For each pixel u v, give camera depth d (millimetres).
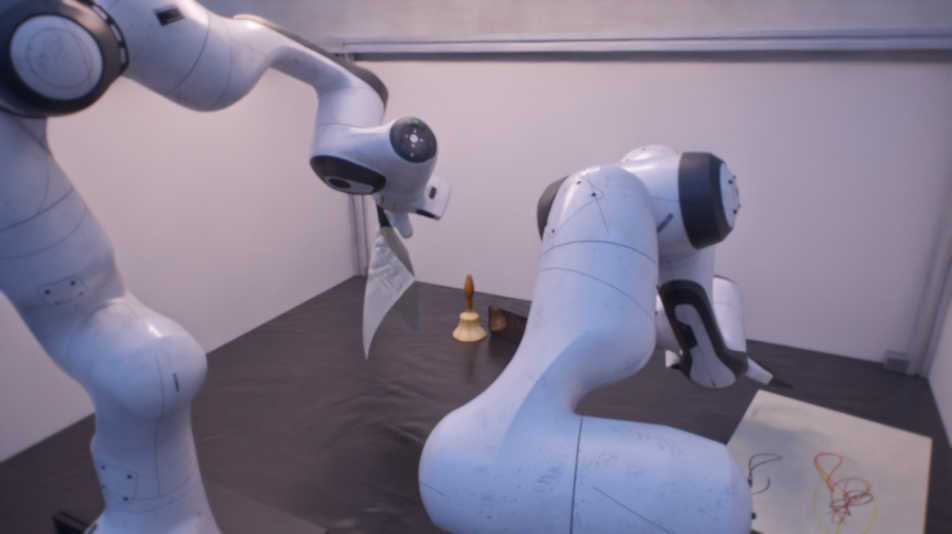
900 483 1024
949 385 1181
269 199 1599
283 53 785
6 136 567
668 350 1062
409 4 1722
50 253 605
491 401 496
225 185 1467
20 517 979
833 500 989
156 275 1337
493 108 1623
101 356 647
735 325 943
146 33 625
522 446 463
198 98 696
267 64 756
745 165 1396
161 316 701
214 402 1285
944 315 1282
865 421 1189
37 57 516
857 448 1112
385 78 1739
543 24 1570
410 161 845
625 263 526
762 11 1344
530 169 1632
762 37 1275
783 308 1459
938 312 1285
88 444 1156
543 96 1553
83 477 1068
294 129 1642
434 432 502
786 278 1434
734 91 1358
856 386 1308
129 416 662
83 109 565
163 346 651
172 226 1355
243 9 1995
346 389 1326
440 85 1670
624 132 1492
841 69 1258
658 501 431
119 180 1232
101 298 711
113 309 702
